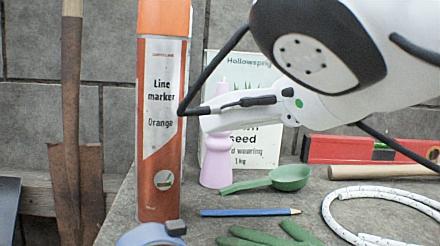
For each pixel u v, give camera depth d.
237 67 0.606
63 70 0.559
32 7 0.638
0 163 0.721
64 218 0.657
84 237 0.673
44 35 0.656
